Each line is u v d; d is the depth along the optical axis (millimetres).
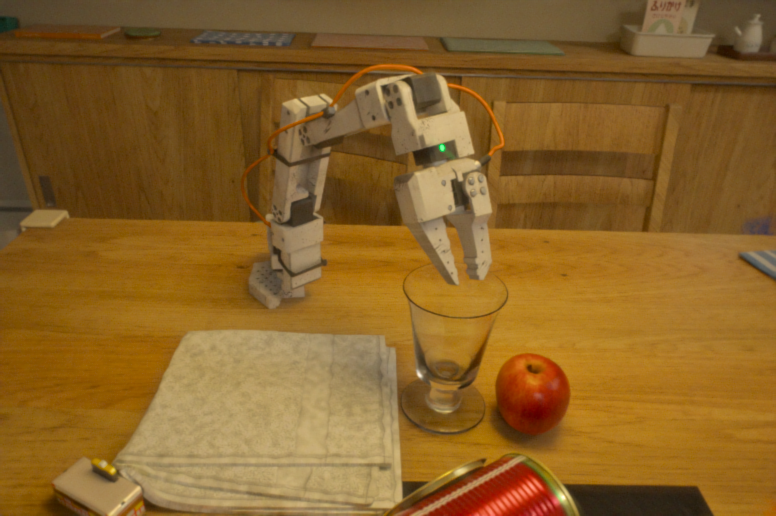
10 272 759
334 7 1665
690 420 563
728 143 1610
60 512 454
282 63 1474
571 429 548
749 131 1593
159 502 454
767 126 1587
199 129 1560
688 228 1738
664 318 714
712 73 1479
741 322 712
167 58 1466
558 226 1711
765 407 582
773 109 1564
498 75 1493
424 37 1682
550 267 816
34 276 753
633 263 834
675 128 1296
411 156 1355
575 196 1372
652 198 1353
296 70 1483
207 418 523
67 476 452
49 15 1669
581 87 1514
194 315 689
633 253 860
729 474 507
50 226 868
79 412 547
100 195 1651
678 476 503
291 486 467
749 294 770
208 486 465
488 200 479
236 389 557
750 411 577
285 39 1531
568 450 525
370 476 478
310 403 544
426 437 533
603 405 577
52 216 887
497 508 367
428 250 482
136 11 1666
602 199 1373
